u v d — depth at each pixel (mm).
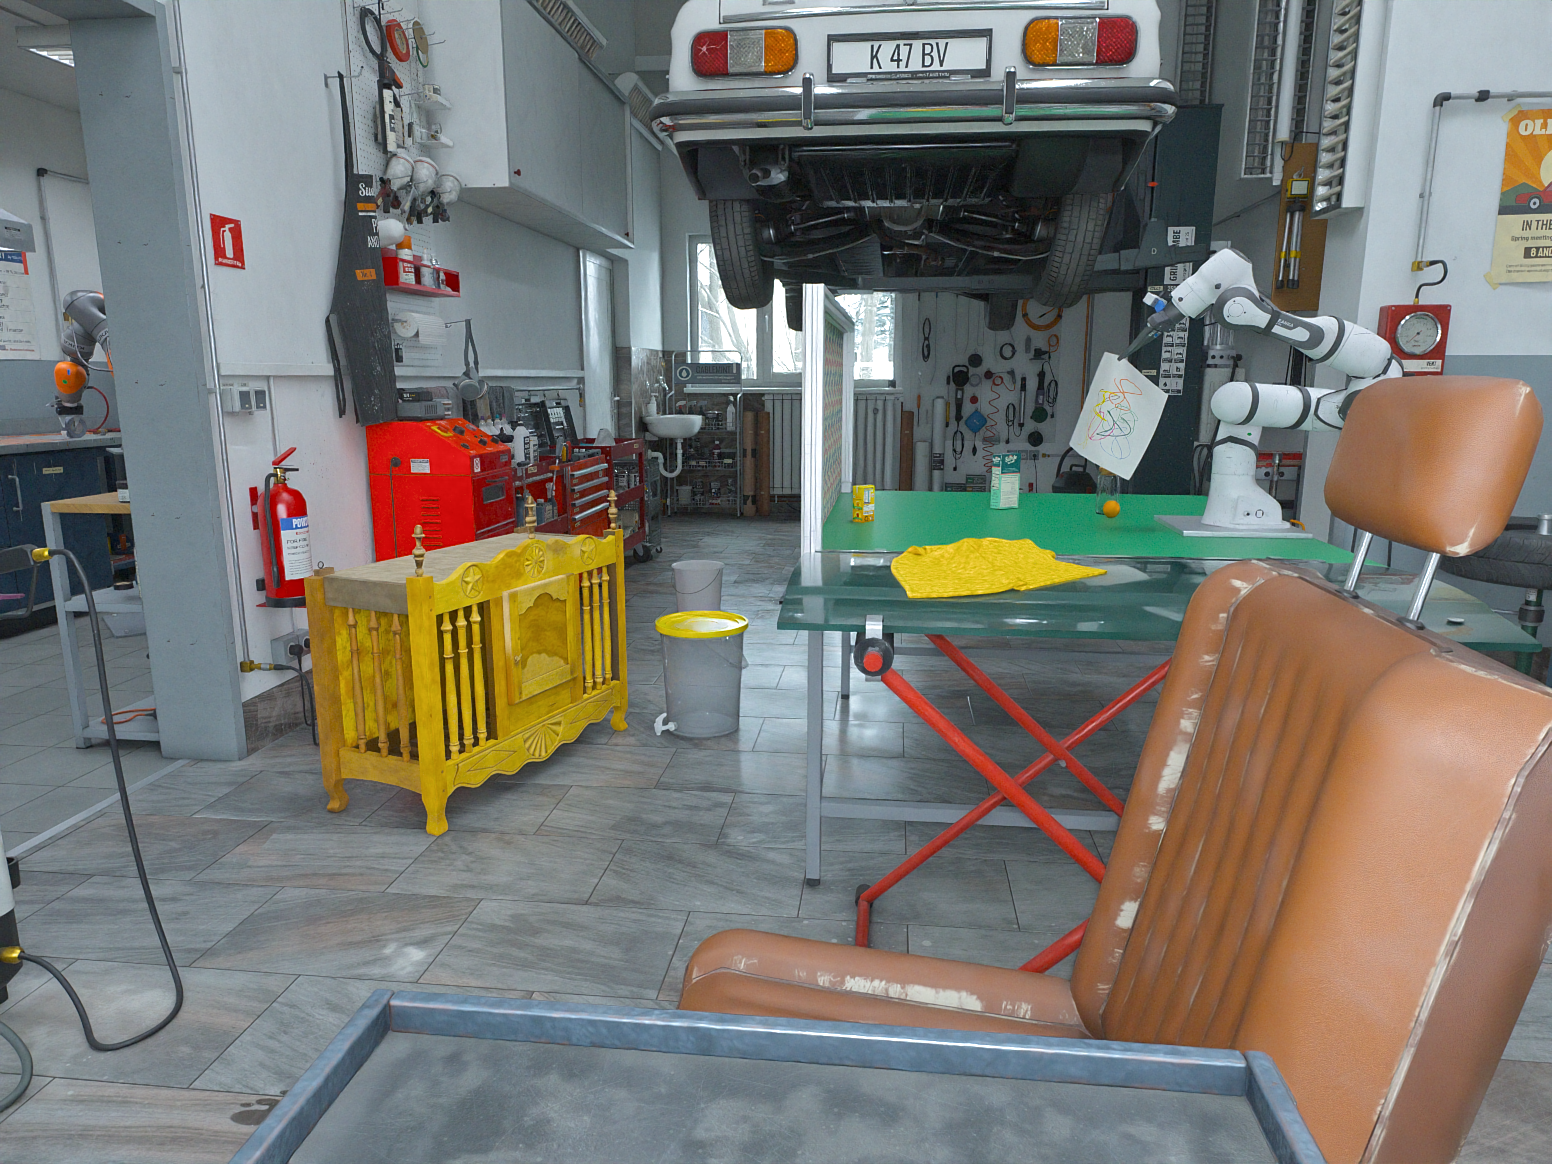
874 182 3764
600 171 5903
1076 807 2923
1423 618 1554
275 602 3292
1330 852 721
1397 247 3765
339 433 3813
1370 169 3754
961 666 2165
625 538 6285
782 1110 510
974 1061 535
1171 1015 989
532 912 2344
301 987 2054
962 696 3941
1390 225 3753
